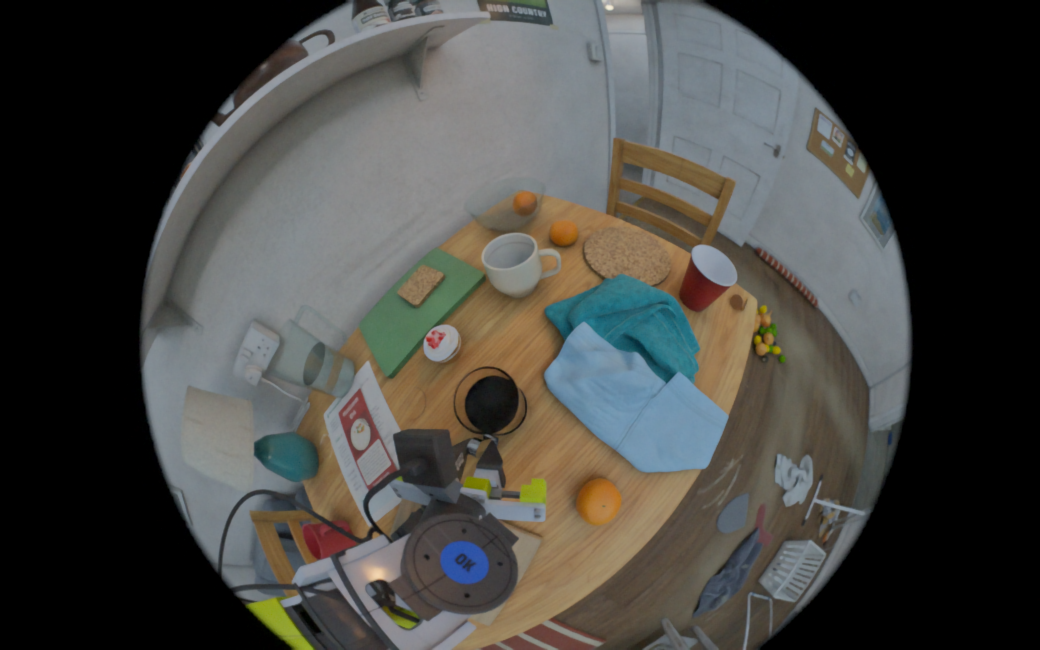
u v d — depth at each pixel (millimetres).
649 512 217
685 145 961
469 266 455
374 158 283
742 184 828
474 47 178
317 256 315
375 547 68
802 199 465
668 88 609
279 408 352
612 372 267
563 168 704
